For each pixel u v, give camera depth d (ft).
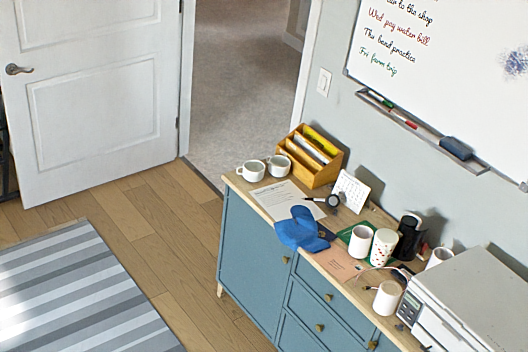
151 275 11.010
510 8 5.854
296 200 8.488
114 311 10.344
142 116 12.265
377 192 8.463
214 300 10.637
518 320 6.176
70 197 12.505
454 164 7.168
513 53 5.998
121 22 10.706
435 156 7.372
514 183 6.498
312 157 8.827
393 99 7.577
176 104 12.720
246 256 9.247
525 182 6.391
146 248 11.508
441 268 6.687
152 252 11.437
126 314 10.307
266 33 18.553
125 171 12.924
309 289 8.048
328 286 7.697
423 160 7.557
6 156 11.673
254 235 8.830
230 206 9.137
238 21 19.111
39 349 9.712
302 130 9.111
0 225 11.814
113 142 12.276
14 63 10.081
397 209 8.243
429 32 6.771
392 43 7.277
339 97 8.451
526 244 6.685
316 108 8.946
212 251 11.519
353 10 7.668
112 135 12.152
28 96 10.643
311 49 8.522
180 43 11.815
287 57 17.438
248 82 16.269
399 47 7.209
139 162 12.982
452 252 7.663
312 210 8.345
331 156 8.695
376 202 8.550
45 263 11.094
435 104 7.054
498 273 6.665
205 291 10.781
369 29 7.506
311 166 8.730
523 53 5.907
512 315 6.223
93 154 12.222
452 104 6.850
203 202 12.552
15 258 11.155
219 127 14.612
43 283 10.739
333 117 8.700
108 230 11.828
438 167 7.391
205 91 15.828
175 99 12.445
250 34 18.451
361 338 7.451
